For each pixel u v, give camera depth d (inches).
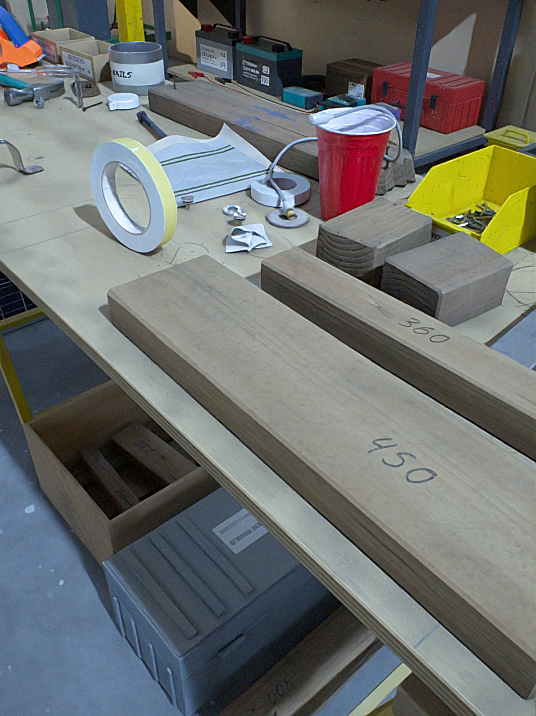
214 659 39.33
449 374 19.75
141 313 21.80
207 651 38.18
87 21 161.56
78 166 36.42
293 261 24.84
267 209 32.16
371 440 17.08
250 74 131.93
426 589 14.43
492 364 19.80
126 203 32.50
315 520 16.81
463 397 19.68
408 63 120.37
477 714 13.02
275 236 29.80
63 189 33.80
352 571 15.60
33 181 34.60
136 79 47.04
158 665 40.83
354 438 17.14
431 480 15.99
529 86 108.42
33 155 37.71
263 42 132.46
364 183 29.14
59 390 66.57
